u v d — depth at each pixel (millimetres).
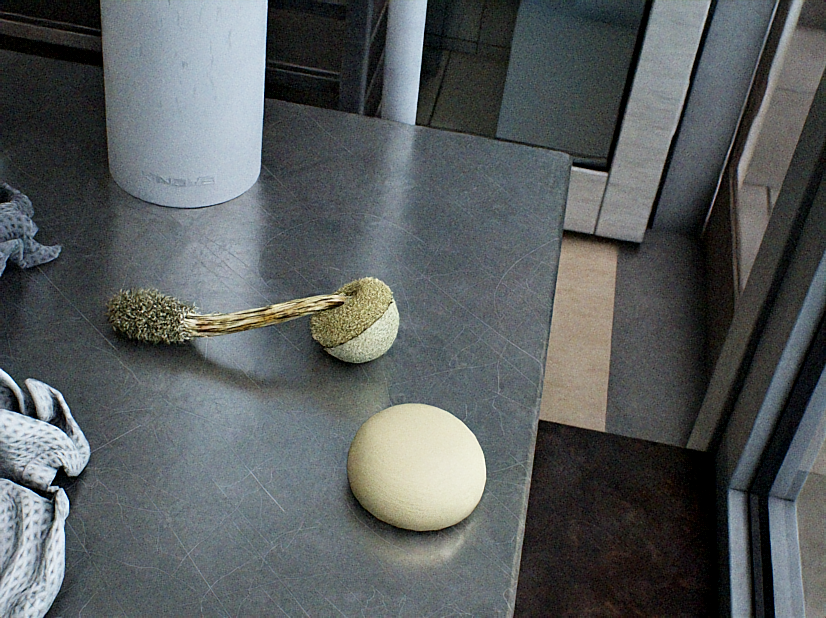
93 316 670
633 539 1271
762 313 1249
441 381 661
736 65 2054
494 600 558
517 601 1198
